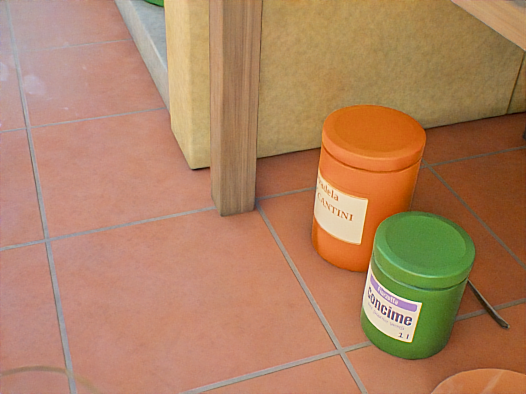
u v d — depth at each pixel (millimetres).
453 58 912
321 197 711
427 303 593
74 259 734
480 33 902
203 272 725
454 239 611
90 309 677
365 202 674
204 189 843
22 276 710
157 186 844
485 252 769
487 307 695
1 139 914
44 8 1272
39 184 838
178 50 804
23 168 863
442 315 608
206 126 838
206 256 746
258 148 887
